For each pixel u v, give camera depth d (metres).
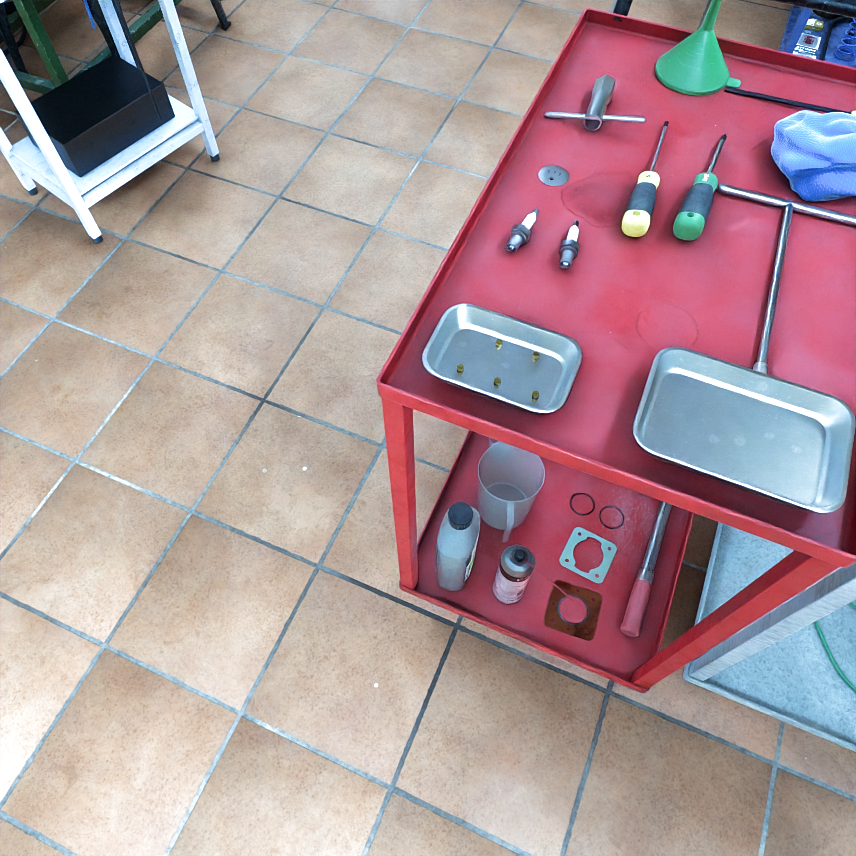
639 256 0.792
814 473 0.643
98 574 1.408
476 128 2.110
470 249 0.799
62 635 1.346
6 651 1.331
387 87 2.214
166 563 1.419
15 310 1.757
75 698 1.288
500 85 2.217
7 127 2.124
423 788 1.211
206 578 1.402
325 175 2.006
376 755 1.237
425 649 1.330
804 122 0.840
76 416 1.597
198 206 1.944
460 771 1.224
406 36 2.355
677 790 1.208
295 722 1.265
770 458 0.651
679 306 0.755
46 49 1.890
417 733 1.255
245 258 1.844
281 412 1.601
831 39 2.123
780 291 0.765
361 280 1.803
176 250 1.859
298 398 1.620
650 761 1.231
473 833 1.176
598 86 0.913
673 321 0.744
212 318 1.741
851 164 0.802
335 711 1.275
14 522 1.466
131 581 1.400
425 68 2.264
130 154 1.831
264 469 1.527
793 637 1.216
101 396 1.625
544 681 1.300
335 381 1.644
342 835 1.175
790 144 0.837
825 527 0.625
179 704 1.282
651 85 0.952
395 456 0.810
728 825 1.181
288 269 1.823
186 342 1.704
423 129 2.108
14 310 1.757
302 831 1.179
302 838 1.173
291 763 1.231
